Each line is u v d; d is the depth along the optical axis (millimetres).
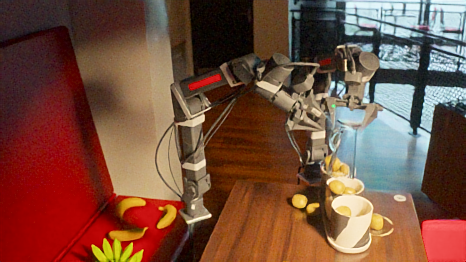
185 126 1284
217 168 4021
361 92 1182
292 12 6208
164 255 1762
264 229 1353
